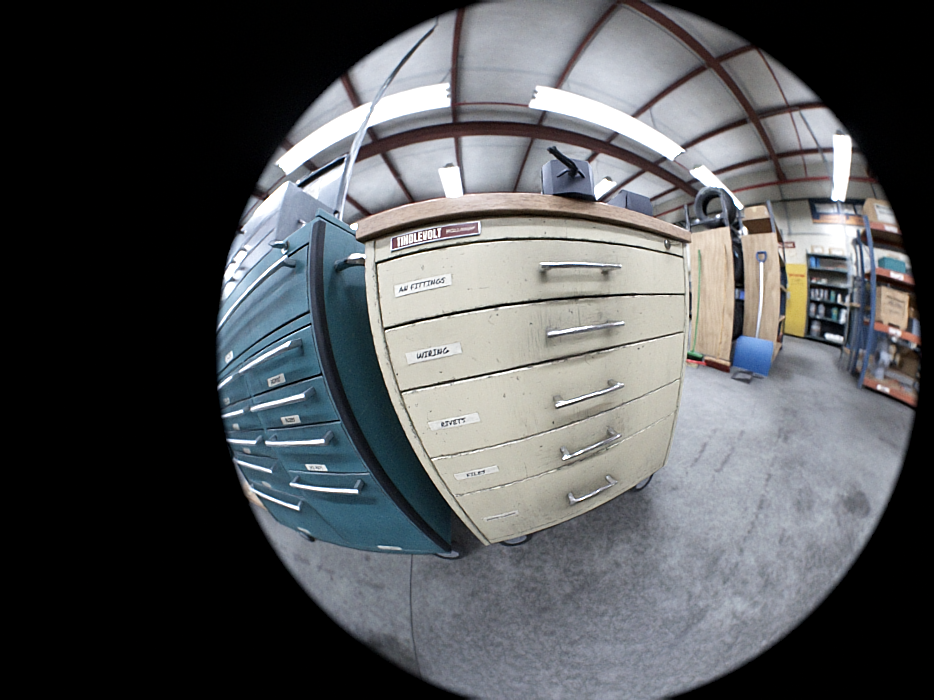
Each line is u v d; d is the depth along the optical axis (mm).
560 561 398
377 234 153
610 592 276
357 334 236
